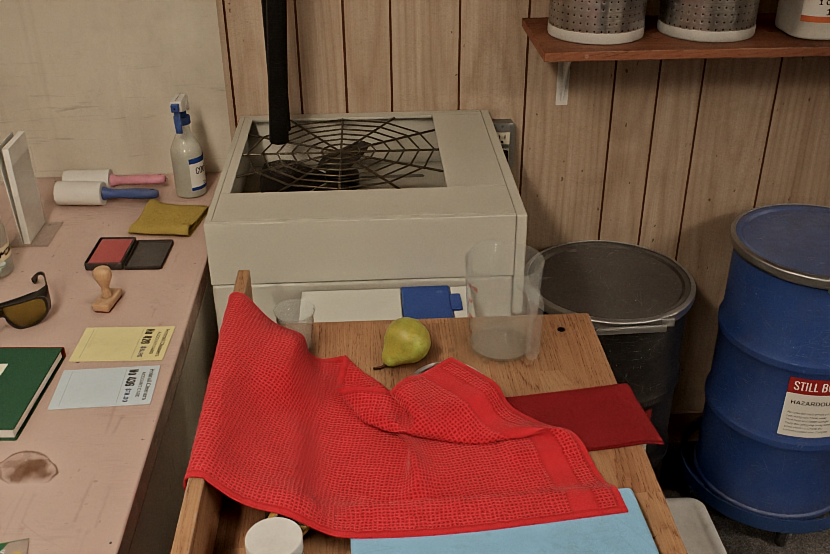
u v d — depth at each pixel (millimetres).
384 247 1605
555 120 2118
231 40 1991
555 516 1051
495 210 1604
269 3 1757
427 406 1218
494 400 1250
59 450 1266
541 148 2150
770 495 2163
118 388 1389
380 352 1399
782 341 1977
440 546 1016
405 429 1201
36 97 2031
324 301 1604
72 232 1863
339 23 1985
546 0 1982
